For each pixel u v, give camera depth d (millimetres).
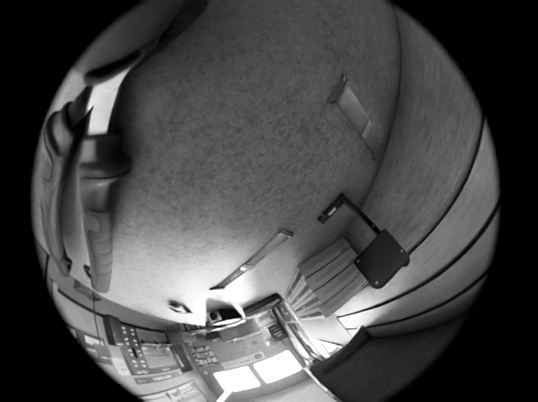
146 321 2322
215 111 62
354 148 132
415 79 71
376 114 115
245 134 78
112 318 1422
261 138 84
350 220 271
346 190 178
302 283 276
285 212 141
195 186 83
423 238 144
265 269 213
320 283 251
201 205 93
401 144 142
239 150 82
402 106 114
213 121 65
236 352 4216
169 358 2461
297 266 281
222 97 59
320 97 80
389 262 112
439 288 91
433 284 107
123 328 1705
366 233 260
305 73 66
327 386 130
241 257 157
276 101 72
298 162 109
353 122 106
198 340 4453
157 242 91
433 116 76
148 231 82
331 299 232
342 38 51
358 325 328
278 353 4194
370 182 210
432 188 113
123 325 1798
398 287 188
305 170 118
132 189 62
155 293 131
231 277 178
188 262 122
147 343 2063
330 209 176
